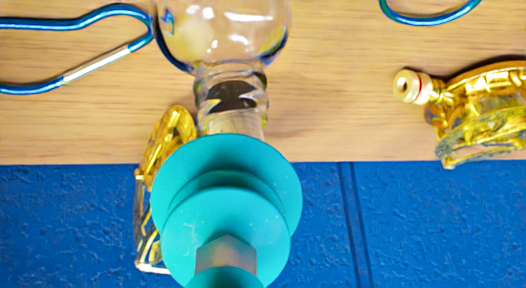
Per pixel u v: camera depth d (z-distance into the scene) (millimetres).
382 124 445
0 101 345
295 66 366
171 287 413
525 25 373
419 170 510
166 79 355
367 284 460
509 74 403
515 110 383
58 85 332
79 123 377
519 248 515
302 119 419
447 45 376
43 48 315
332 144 457
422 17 344
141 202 384
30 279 387
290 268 444
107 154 413
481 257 500
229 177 147
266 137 431
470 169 527
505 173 537
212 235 143
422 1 337
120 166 430
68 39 313
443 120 440
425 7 342
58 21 298
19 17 295
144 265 362
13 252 389
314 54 360
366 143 465
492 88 399
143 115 381
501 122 396
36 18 297
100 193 419
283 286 438
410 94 380
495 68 388
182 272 148
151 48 330
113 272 404
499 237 512
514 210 527
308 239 457
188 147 151
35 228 398
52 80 333
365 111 425
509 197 530
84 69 327
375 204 485
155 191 154
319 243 458
